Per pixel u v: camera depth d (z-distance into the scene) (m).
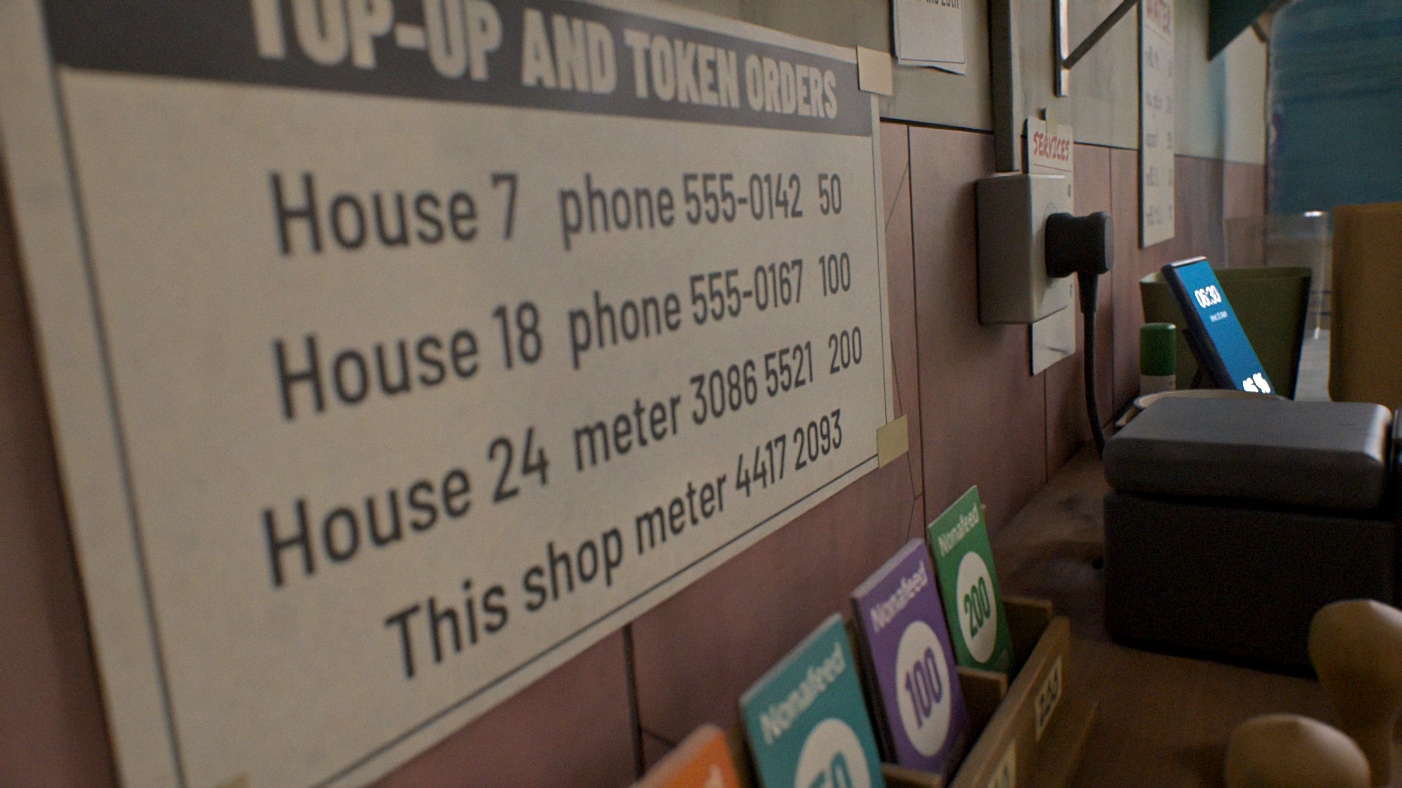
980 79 0.564
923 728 0.292
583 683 0.278
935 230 0.510
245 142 0.185
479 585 0.238
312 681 0.200
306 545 0.198
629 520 0.288
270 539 0.191
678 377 0.308
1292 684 0.390
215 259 0.180
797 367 0.375
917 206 0.488
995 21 0.570
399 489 0.217
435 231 0.224
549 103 0.255
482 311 0.237
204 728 0.181
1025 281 0.554
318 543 0.200
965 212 0.550
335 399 0.203
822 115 0.388
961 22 0.527
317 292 0.199
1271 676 0.398
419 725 0.223
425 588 0.224
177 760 0.177
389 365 0.214
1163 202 1.118
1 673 0.156
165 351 0.173
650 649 0.305
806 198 0.378
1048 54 0.691
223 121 0.181
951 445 0.539
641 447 0.292
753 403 0.348
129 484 0.169
